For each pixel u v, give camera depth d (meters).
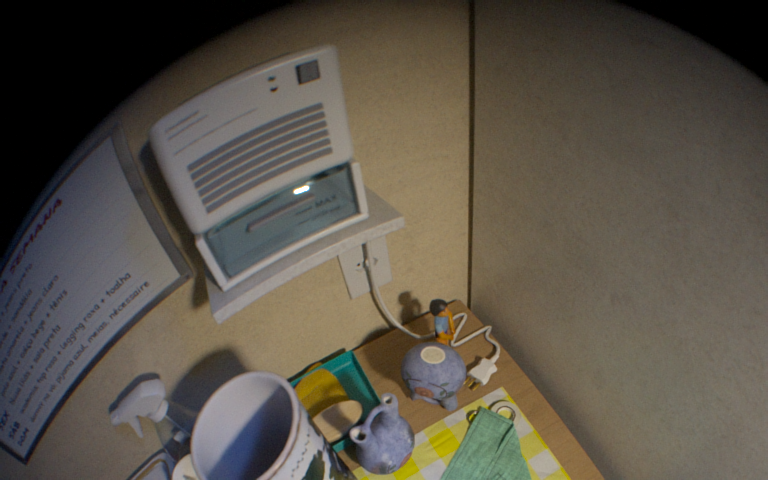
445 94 0.291
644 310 0.357
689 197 0.207
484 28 0.156
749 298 0.222
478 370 0.638
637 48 0.085
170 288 0.334
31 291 0.130
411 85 0.259
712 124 0.118
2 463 0.221
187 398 0.525
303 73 0.116
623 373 0.456
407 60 0.213
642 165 0.221
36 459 0.310
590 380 0.535
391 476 0.603
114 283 0.259
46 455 0.330
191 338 0.439
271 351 0.574
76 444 0.385
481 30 0.162
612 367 0.471
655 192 0.235
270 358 0.586
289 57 0.093
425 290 0.661
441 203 0.489
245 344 0.524
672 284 0.298
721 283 0.242
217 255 0.264
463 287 0.707
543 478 0.600
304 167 0.214
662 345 0.364
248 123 0.141
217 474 0.357
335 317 0.598
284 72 0.107
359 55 0.180
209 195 0.182
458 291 0.711
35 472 0.320
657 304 0.334
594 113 0.207
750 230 0.175
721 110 0.095
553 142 0.283
